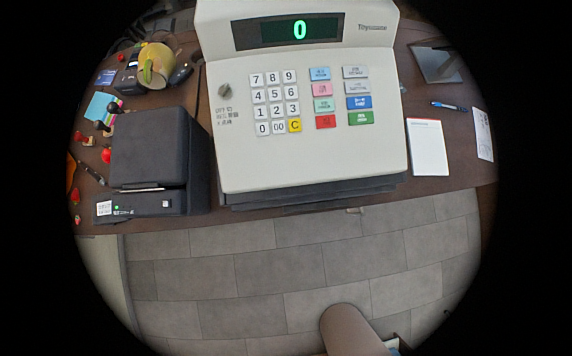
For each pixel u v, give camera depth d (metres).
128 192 0.288
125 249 1.247
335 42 0.262
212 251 1.253
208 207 0.389
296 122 0.274
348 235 1.272
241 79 0.270
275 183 0.285
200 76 0.457
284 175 0.284
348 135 0.282
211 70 0.267
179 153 0.291
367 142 0.284
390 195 0.414
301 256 1.251
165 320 1.175
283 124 0.274
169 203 0.278
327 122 0.275
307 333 1.173
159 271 1.228
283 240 1.266
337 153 0.284
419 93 0.453
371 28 0.248
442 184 0.418
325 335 1.017
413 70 0.464
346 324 0.962
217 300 1.204
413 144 0.423
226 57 0.264
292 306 1.202
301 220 1.286
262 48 0.261
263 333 1.173
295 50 0.268
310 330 1.176
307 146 0.282
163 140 0.291
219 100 0.271
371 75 0.275
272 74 0.266
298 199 0.323
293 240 1.266
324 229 1.278
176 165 0.286
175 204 0.282
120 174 0.283
